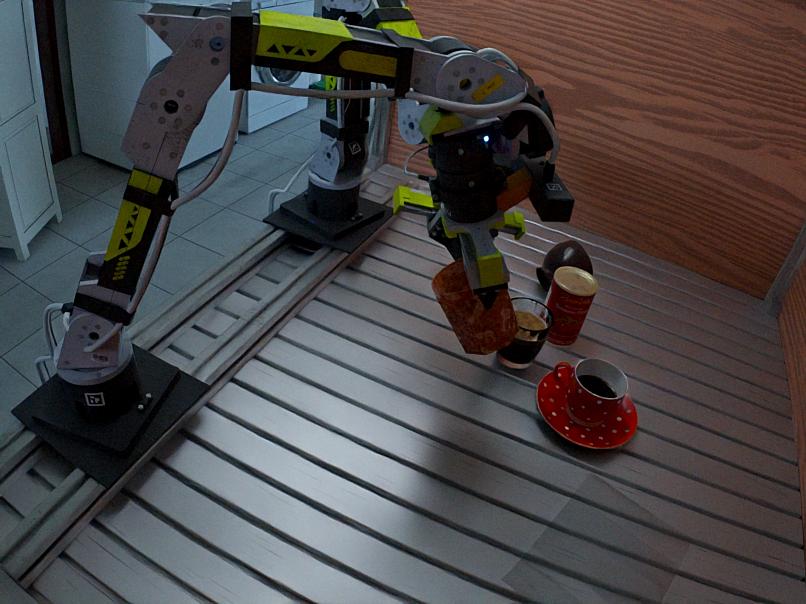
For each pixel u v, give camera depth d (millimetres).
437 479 689
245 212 2455
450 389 798
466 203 546
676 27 922
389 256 1045
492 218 567
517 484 681
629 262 1151
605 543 623
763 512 668
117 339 546
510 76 469
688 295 1083
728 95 943
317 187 973
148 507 596
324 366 802
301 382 772
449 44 472
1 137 1691
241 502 611
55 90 2456
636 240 1191
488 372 835
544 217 528
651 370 884
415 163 1330
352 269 1007
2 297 1801
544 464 711
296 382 770
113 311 520
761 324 1046
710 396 850
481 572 581
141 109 415
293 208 1018
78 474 555
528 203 1261
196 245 2210
